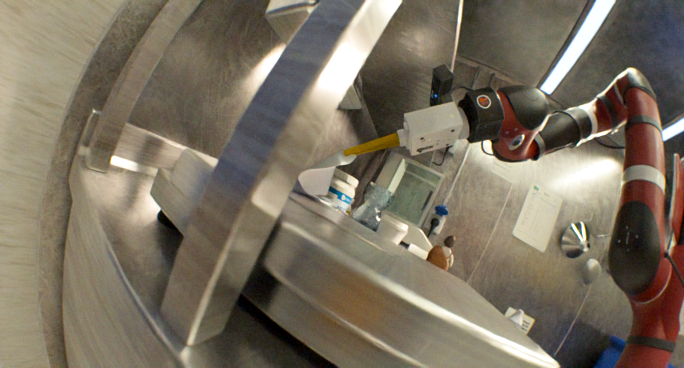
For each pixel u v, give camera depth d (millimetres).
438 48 389
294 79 102
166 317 106
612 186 818
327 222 201
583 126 367
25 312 183
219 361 103
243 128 106
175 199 191
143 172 286
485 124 328
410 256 292
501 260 1030
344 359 126
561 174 970
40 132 186
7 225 153
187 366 88
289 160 110
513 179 1068
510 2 669
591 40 496
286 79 103
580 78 715
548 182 995
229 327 136
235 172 103
